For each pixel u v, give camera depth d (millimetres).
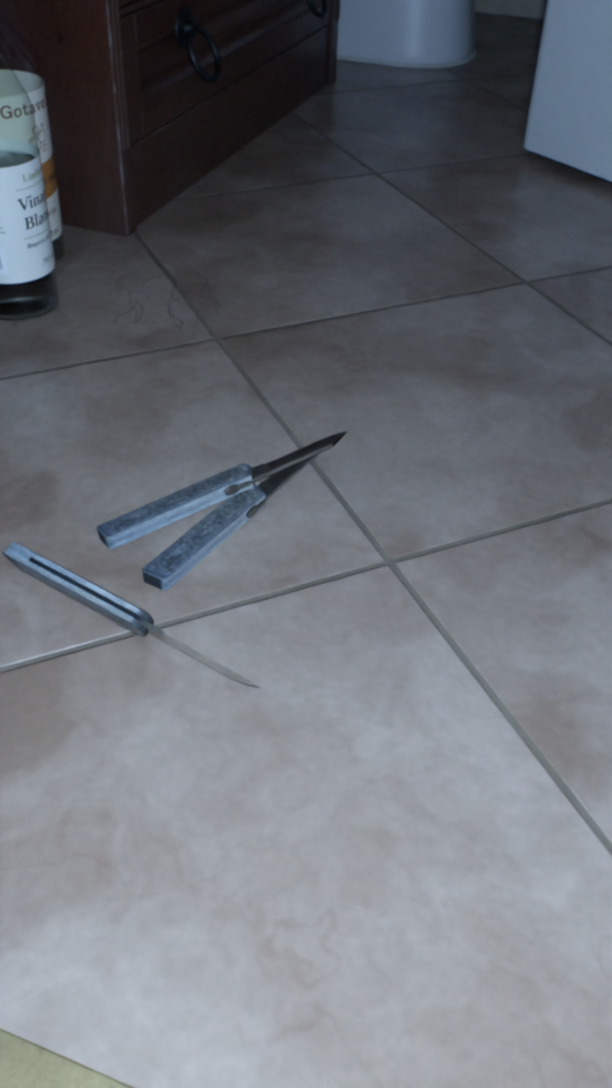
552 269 1016
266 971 437
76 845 483
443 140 1325
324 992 430
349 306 939
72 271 982
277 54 1303
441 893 468
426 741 538
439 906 463
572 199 1170
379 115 1403
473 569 650
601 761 531
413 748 534
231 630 600
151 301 936
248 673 573
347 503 701
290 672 575
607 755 534
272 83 1316
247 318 915
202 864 477
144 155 1048
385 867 478
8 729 537
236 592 626
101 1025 417
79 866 474
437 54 1599
